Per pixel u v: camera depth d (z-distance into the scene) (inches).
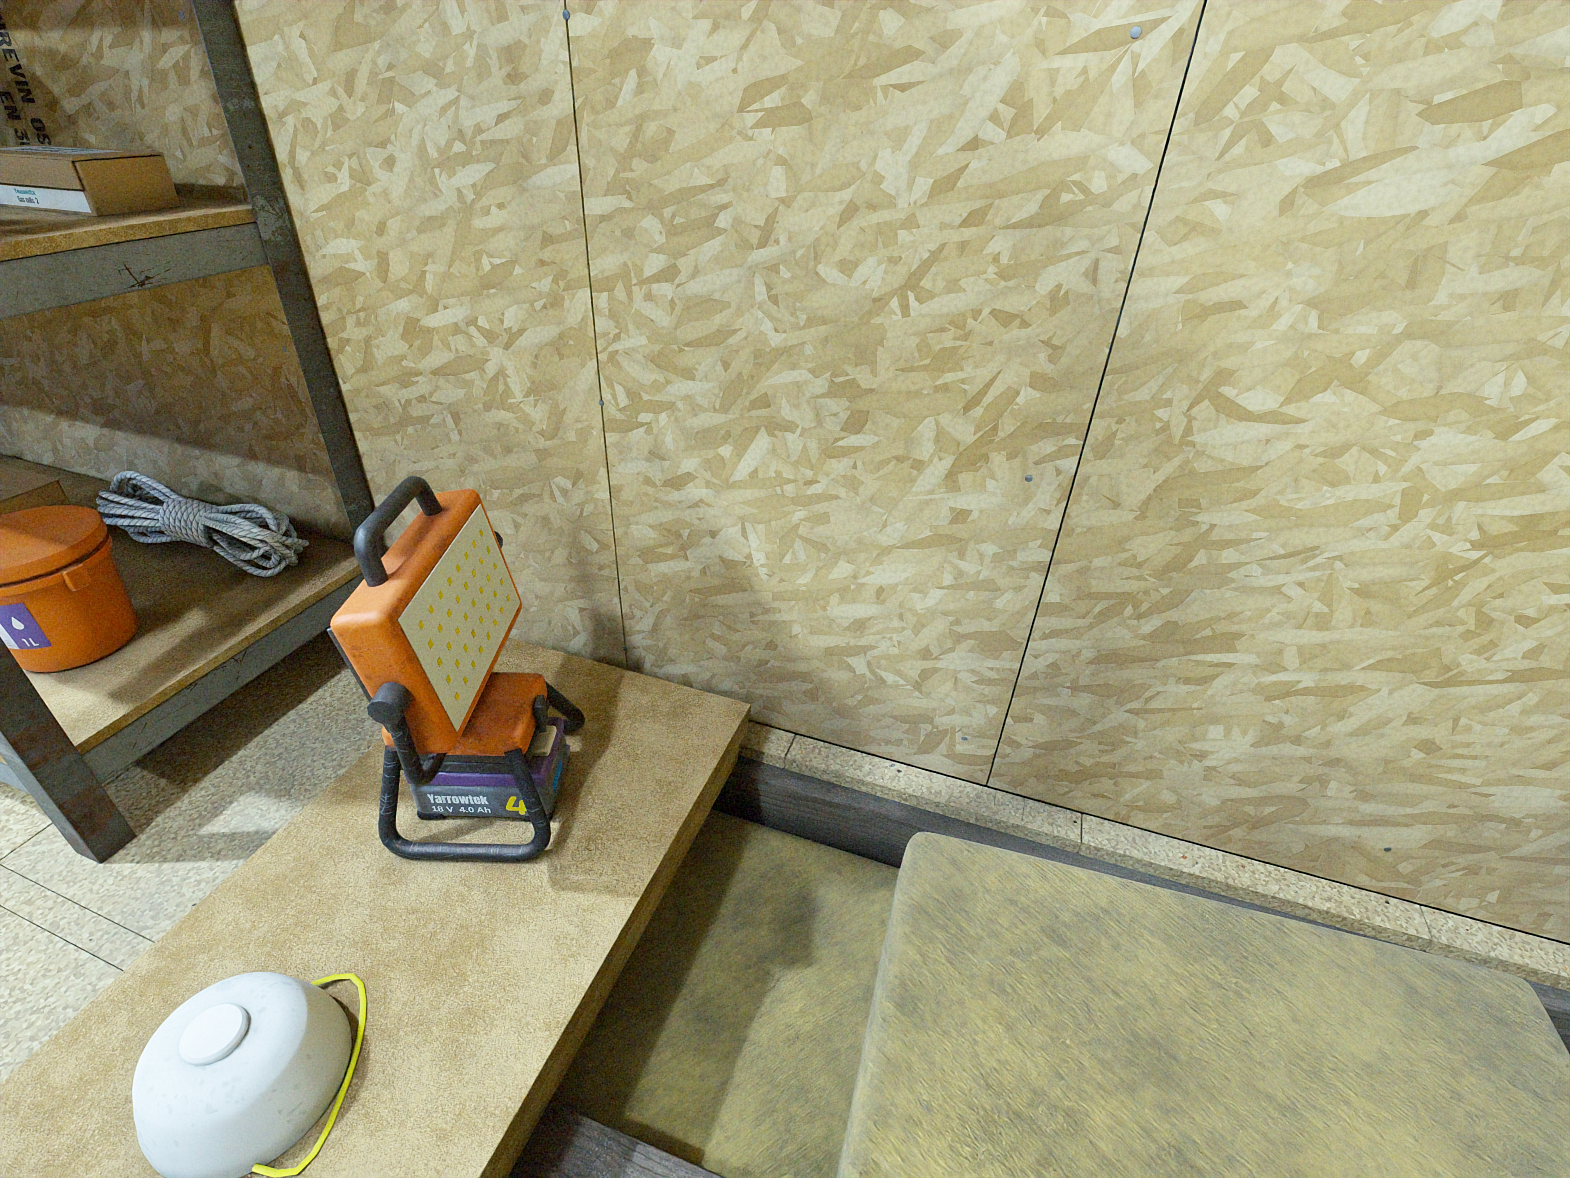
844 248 22.21
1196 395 21.15
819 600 29.37
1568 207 16.45
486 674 23.04
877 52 19.35
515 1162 20.23
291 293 28.67
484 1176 17.34
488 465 31.37
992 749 30.45
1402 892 27.55
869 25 19.10
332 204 27.18
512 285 26.51
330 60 24.29
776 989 26.95
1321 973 14.68
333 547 36.19
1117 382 21.66
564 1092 23.78
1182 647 25.35
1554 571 20.38
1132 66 17.80
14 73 28.75
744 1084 24.28
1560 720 22.40
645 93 21.73
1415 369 19.07
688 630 32.56
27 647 26.82
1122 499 23.40
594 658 35.56
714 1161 22.48
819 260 22.63
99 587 27.75
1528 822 24.46
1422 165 16.96
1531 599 20.94
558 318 26.61
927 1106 12.48
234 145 25.40
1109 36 17.64
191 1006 17.85
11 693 22.67
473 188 25.05
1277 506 21.97
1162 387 21.33
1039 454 23.52
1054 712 28.49
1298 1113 12.51
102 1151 16.99
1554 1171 11.83
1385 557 21.70
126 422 38.11
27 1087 17.97
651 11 20.54
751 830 32.78
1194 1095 12.72
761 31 19.95
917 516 26.06
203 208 26.16
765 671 32.33
